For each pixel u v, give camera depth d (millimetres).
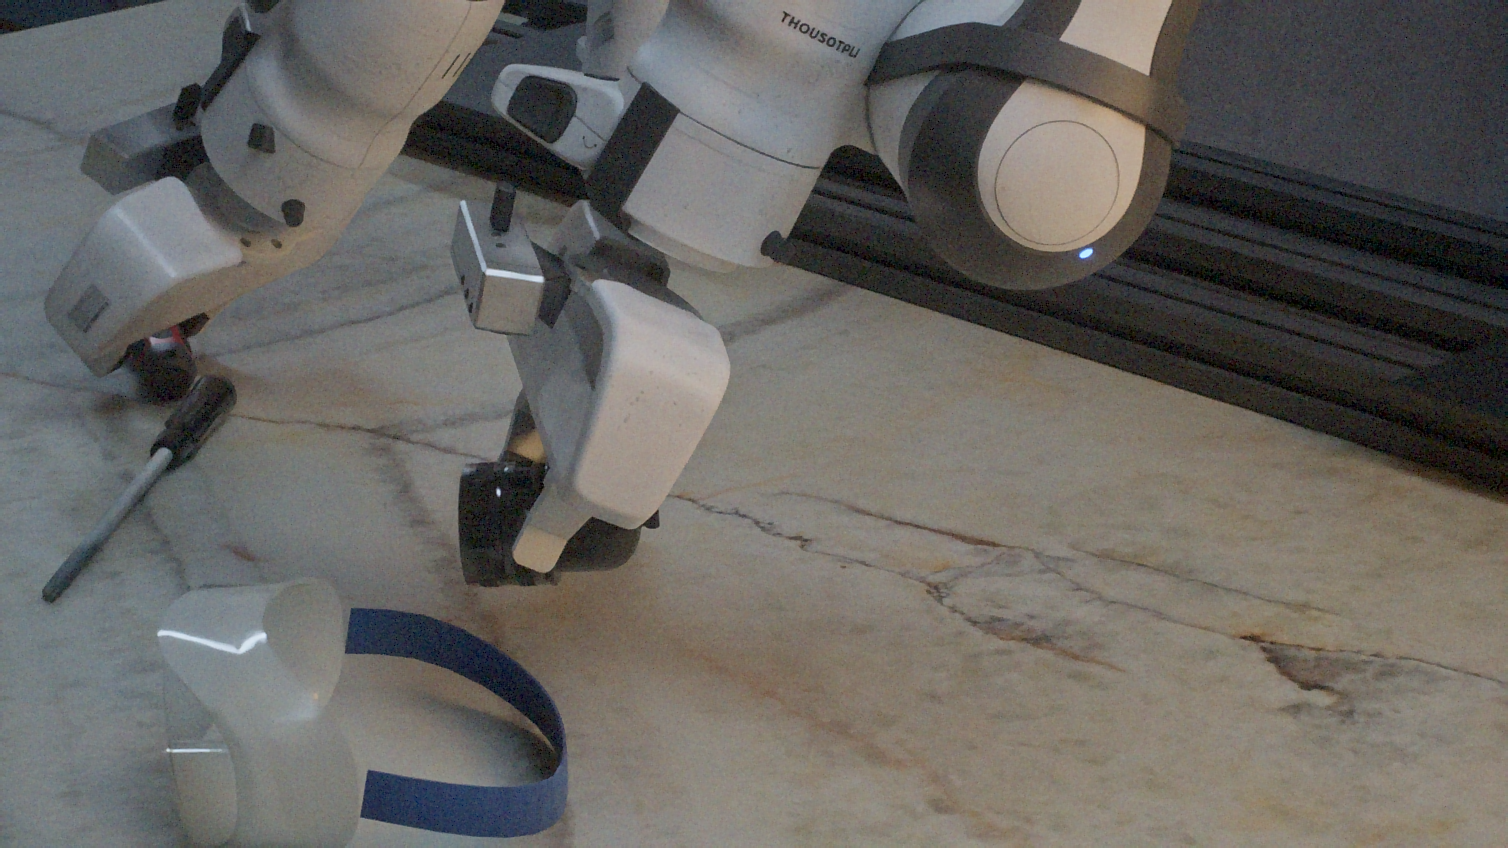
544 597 1713
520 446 1608
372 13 1805
